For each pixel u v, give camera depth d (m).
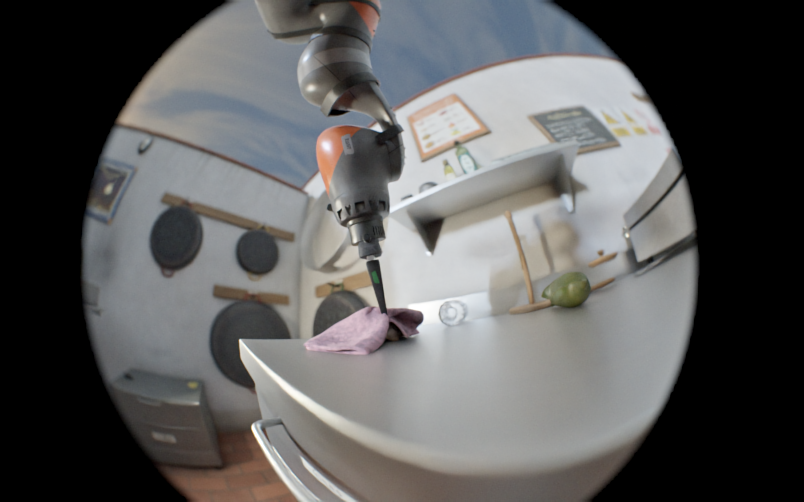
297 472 0.101
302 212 1.671
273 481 0.269
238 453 0.353
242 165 1.115
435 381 0.083
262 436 0.084
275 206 1.414
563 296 0.185
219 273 0.904
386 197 0.269
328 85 0.162
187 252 0.661
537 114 0.457
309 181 1.919
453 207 0.659
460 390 0.065
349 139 0.226
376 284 0.274
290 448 0.112
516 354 0.092
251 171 1.210
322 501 0.065
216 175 0.903
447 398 0.060
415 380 0.089
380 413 0.054
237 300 0.987
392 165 0.262
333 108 0.229
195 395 0.340
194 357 0.570
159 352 0.333
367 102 0.206
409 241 0.836
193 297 0.691
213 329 0.738
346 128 0.232
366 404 0.062
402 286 0.812
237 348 0.831
